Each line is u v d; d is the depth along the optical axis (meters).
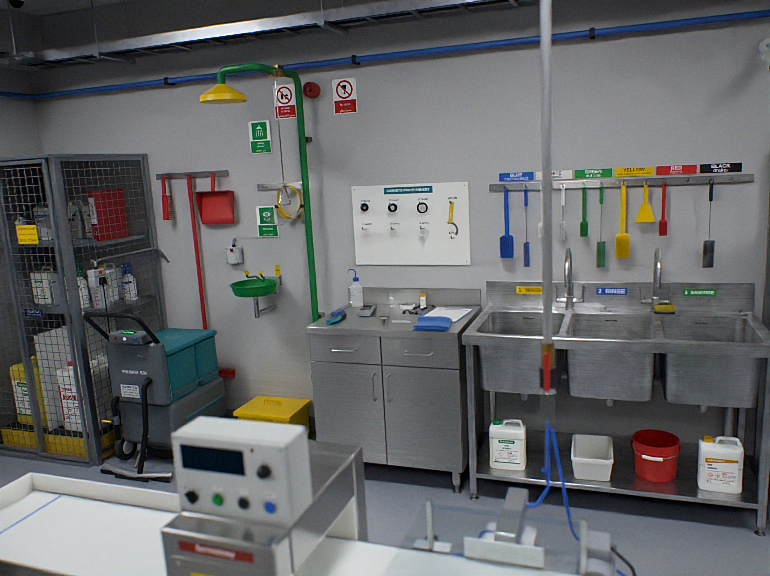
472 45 3.461
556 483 3.197
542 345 1.544
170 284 4.528
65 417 4.169
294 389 4.358
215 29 3.647
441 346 3.287
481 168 3.649
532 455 3.496
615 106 3.356
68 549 1.623
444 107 3.650
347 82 3.807
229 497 1.301
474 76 3.562
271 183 4.108
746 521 3.042
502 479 3.289
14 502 1.879
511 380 3.199
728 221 3.287
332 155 3.933
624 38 3.279
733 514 3.106
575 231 3.547
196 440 1.300
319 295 4.153
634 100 3.321
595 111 3.393
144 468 3.940
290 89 3.936
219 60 4.059
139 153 4.303
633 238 3.455
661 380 3.195
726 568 2.710
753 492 2.999
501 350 3.179
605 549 1.458
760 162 3.188
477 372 3.710
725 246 3.314
